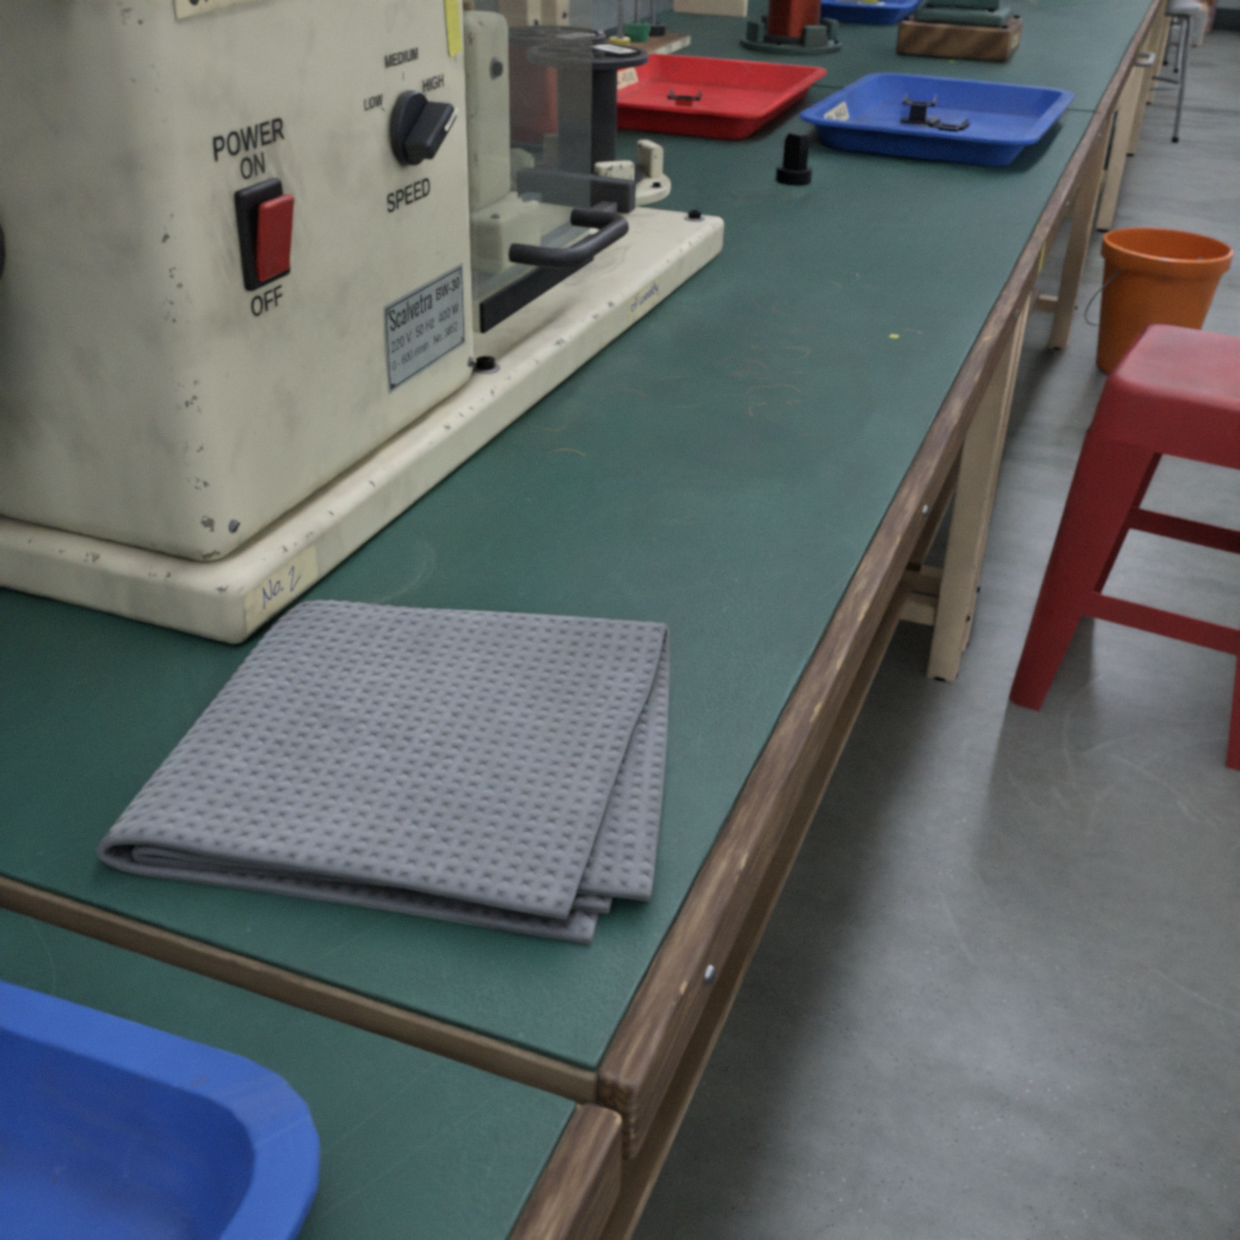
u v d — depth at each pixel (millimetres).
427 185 608
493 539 615
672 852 434
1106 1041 1355
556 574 588
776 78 1601
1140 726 1828
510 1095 351
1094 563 1736
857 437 726
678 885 421
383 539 612
